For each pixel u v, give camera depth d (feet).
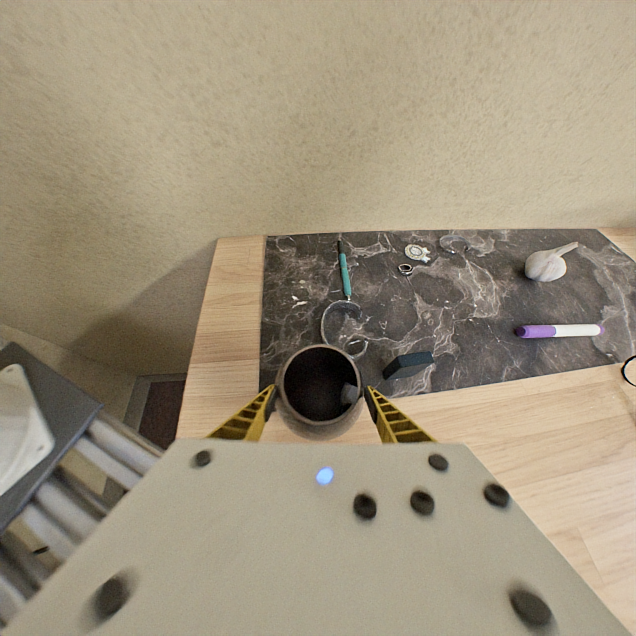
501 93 0.770
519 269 1.146
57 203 0.949
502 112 0.826
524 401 0.775
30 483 0.514
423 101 0.785
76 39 0.550
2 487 0.493
